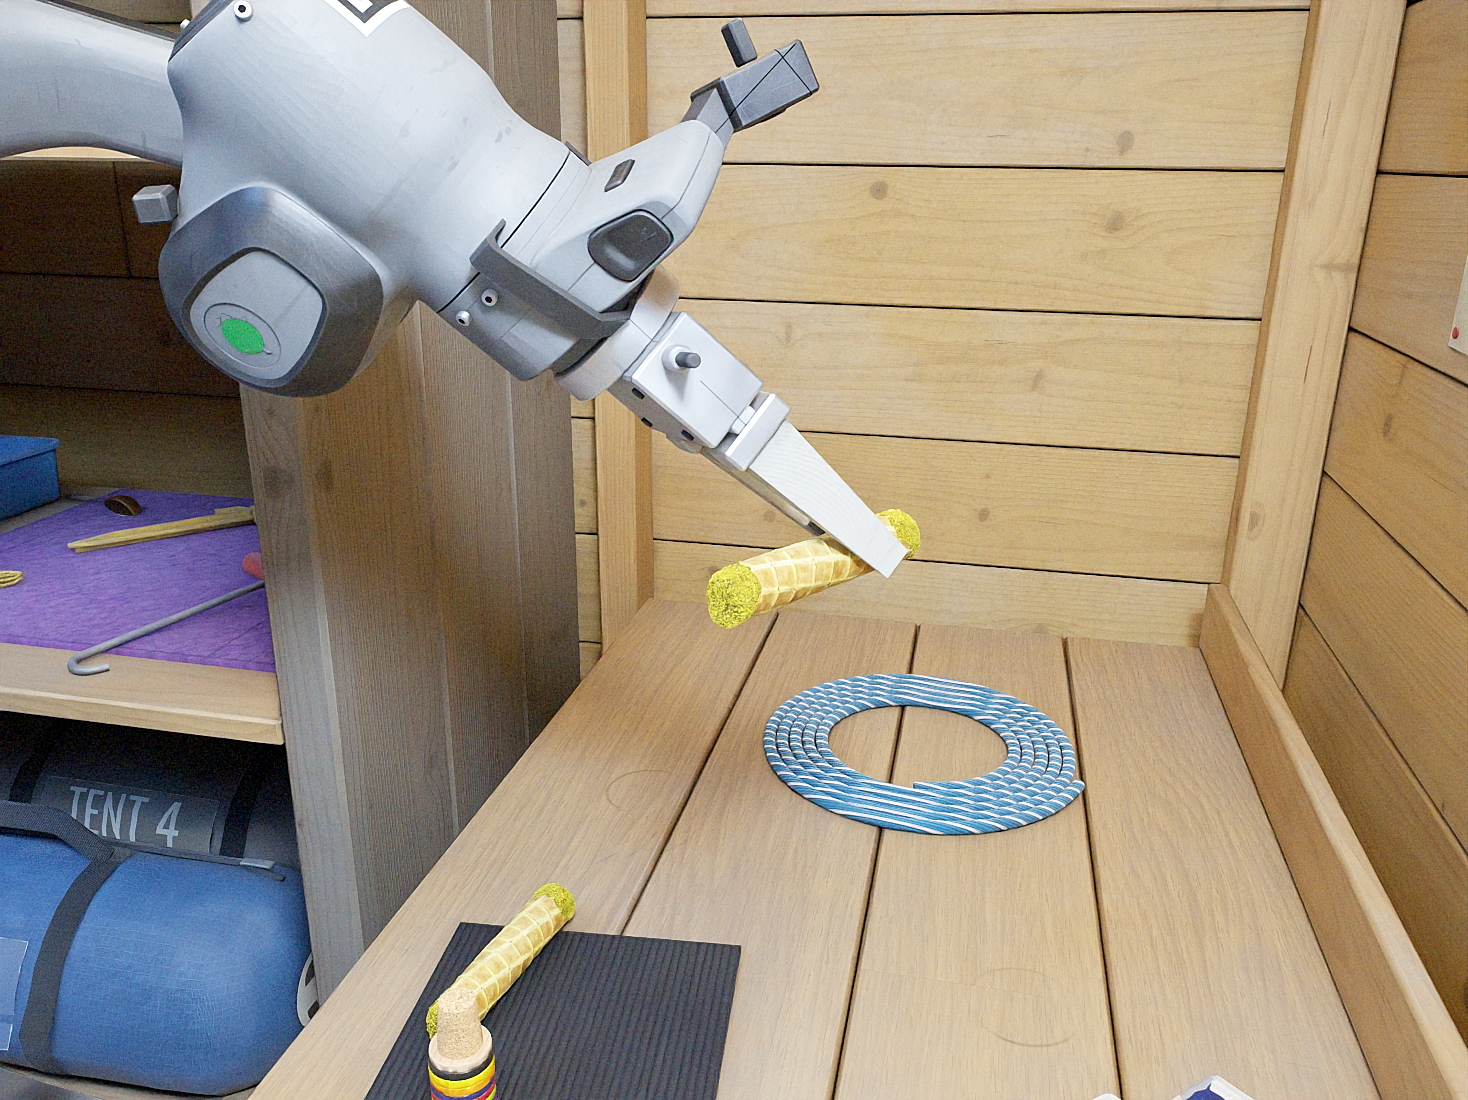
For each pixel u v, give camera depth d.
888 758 0.951
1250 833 0.851
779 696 1.057
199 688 0.878
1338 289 1.077
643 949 0.712
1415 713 0.859
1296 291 1.085
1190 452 1.197
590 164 0.495
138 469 1.477
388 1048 0.638
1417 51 0.969
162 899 1.036
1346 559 1.045
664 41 1.179
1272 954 0.722
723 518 1.329
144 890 1.046
